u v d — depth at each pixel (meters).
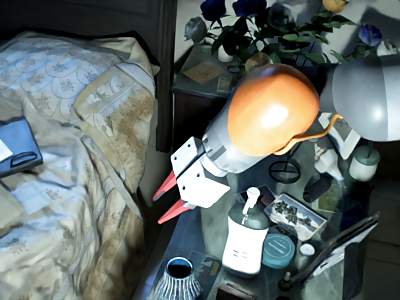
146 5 2.292
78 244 1.845
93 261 2.107
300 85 0.811
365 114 0.802
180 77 2.307
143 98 2.139
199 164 0.925
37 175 1.920
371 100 0.788
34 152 1.927
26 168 1.910
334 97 0.882
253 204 1.171
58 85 2.075
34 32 2.423
